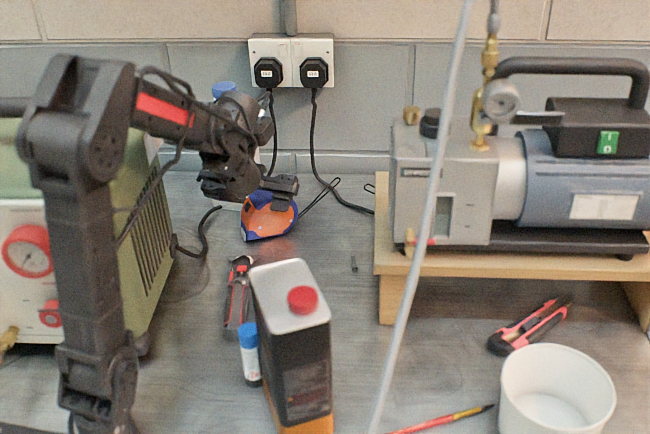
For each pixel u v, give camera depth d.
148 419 0.770
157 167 0.938
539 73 0.731
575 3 1.041
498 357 0.842
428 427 0.753
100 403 0.723
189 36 1.122
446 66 1.120
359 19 1.083
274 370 0.666
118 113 0.593
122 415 0.693
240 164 0.897
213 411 0.779
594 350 0.847
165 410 0.781
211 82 1.169
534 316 0.875
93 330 0.649
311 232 1.087
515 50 1.094
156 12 1.101
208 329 0.898
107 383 0.671
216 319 0.915
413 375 0.820
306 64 1.062
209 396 0.798
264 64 1.067
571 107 0.753
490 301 0.933
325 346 0.659
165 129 0.706
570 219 0.770
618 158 0.744
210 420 0.768
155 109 0.680
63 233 0.612
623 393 0.785
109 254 0.644
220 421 0.766
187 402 0.791
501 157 0.763
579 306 0.919
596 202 0.748
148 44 1.138
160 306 0.940
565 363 0.749
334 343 0.870
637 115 0.733
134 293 0.810
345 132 1.208
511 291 0.950
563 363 0.750
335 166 1.253
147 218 0.854
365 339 0.875
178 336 0.888
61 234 0.613
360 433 0.748
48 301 0.772
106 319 0.658
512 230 0.827
